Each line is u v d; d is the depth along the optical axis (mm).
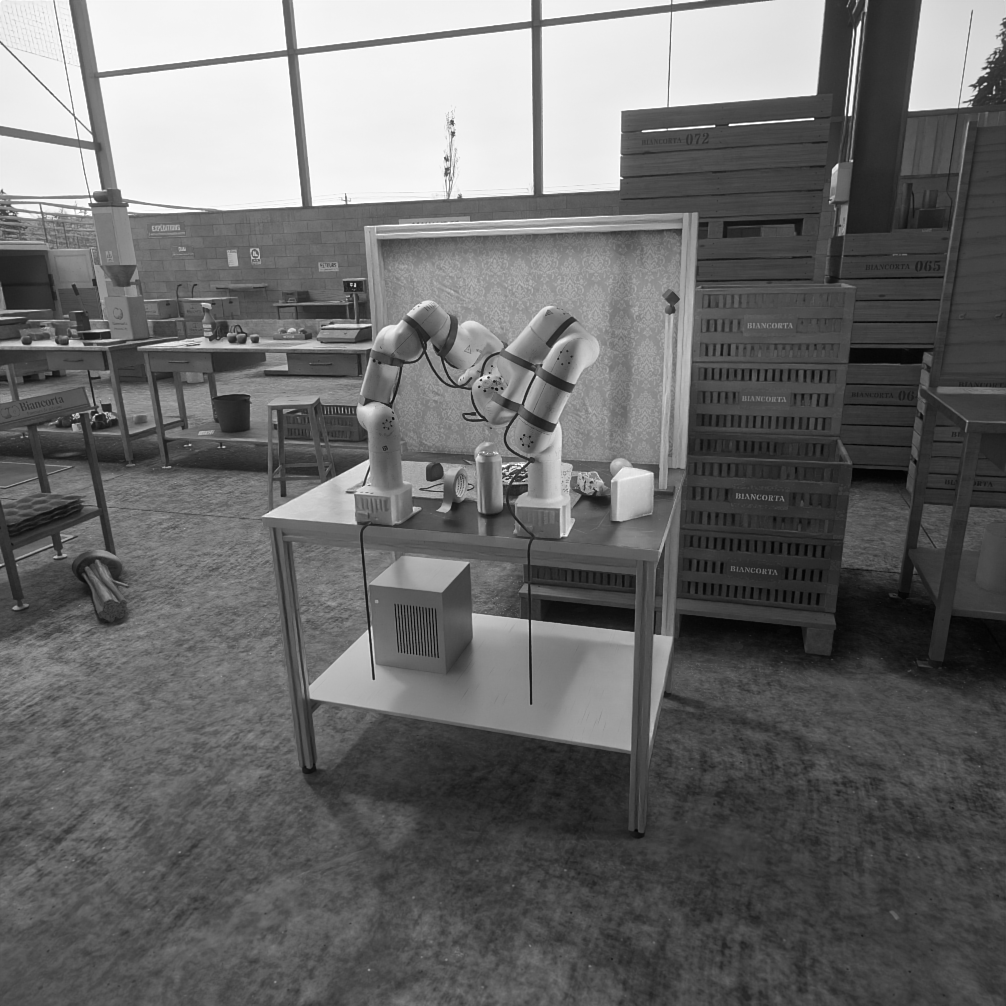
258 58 13142
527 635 2515
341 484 2248
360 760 2276
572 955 1620
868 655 2795
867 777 2146
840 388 2982
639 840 1935
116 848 1953
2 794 2167
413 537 1859
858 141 6537
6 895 1814
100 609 3192
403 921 1714
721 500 2833
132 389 9518
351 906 1758
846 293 2876
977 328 2897
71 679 2770
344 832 1988
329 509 2020
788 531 2792
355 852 1920
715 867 1843
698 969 1581
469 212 12730
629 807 1920
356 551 3939
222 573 3699
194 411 7937
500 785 2151
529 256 2303
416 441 2605
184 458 5971
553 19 11603
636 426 2362
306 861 1895
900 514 4284
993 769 2165
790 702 2514
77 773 2250
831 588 2808
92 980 1591
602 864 1861
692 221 2103
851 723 2394
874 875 1808
